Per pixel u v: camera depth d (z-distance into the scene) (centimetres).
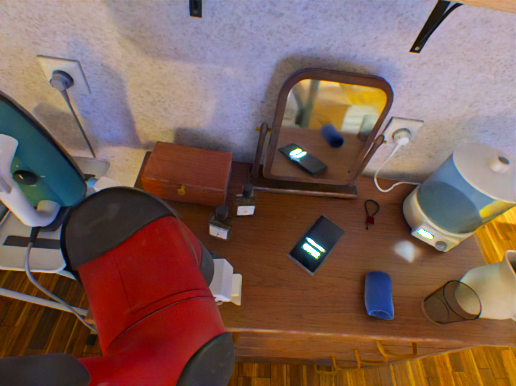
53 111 72.8
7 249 59.0
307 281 63.9
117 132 78.0
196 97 68.2
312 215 74.5
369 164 85.7
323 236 70.1
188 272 22.4
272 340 73.0
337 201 78.4
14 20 55.2
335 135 64.5
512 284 53.8
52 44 58.8
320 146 66.8
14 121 49.4
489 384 137.0
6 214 62.4
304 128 62.9
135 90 67.1
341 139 65.4
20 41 58.5
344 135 64.6
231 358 20.5
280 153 68.1
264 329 57.0
